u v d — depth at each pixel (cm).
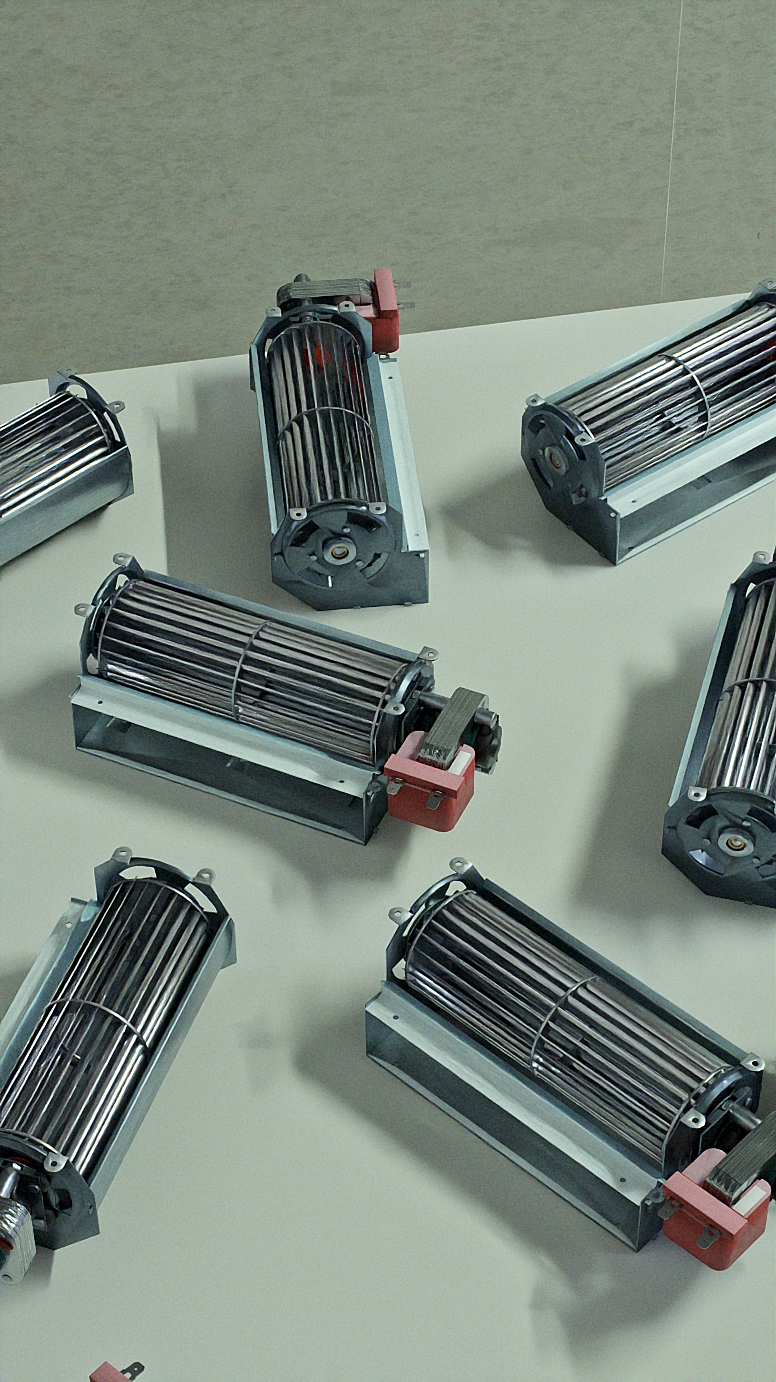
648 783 132.1
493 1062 116.6
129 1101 119.0
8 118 221.7
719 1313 112.7
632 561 142.3
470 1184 117.0
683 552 142.7
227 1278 113.9
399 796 125.8
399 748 128.8
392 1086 120.3
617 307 244.3
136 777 132.4
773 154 236.6
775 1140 111.2
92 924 120.2
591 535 142.6
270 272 235.8
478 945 117.9
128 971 117.0
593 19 224.6
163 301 235.9
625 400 141.2
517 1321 112.5
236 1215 116.0
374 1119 119.2
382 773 128.1
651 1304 113.0
